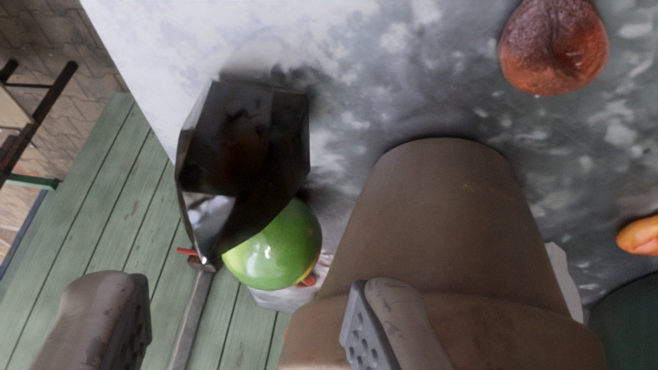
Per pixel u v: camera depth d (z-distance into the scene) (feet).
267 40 0.454
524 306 0.331
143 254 3.753
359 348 0.226
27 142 4.151
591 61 0.365
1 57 4.871
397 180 0.498
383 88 0.484
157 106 0.595
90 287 0.205
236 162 0.425
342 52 0.450
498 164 0.502
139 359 0.210
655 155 0.481
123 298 0.203
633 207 0.583
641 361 0.675
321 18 0.416
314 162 0.645
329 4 0.400
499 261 0.385
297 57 0.468
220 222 0.412
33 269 3.749
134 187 4.170
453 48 0.416
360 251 0.452
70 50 4.560
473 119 0.498
